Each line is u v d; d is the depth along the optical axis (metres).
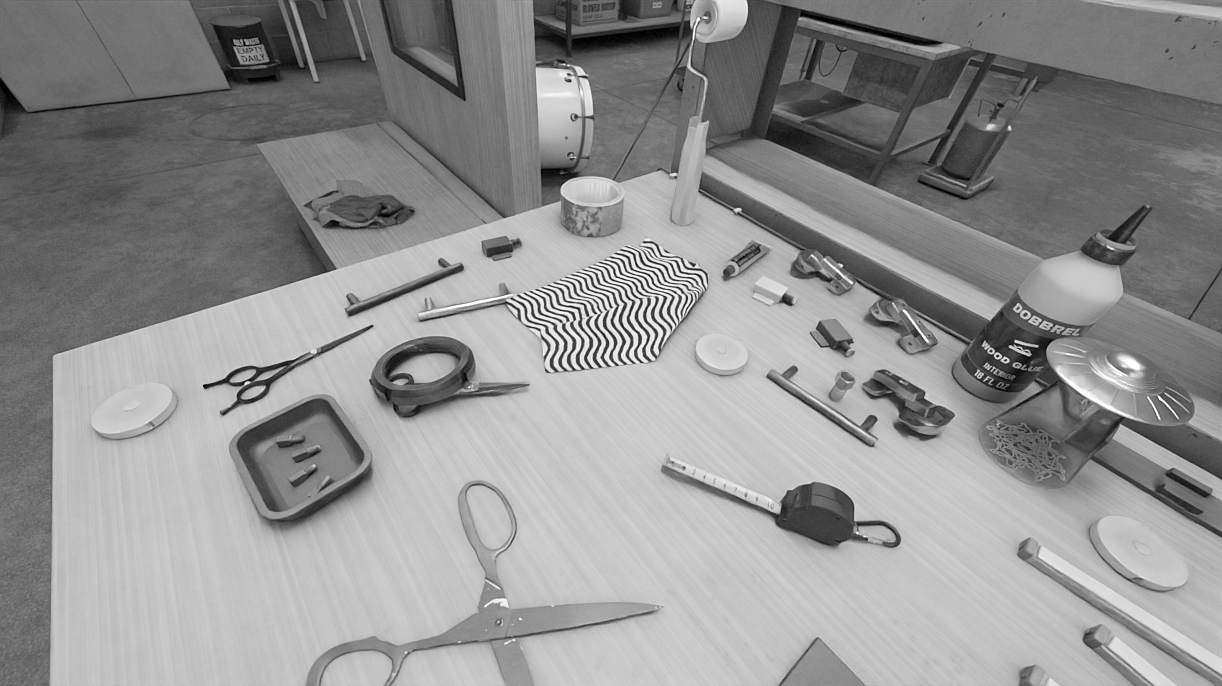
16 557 1.198
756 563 0.401
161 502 0.411
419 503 0.422
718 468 0.464
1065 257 0.458
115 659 0.332
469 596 0.371
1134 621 0.377
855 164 3.195
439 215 1.686
